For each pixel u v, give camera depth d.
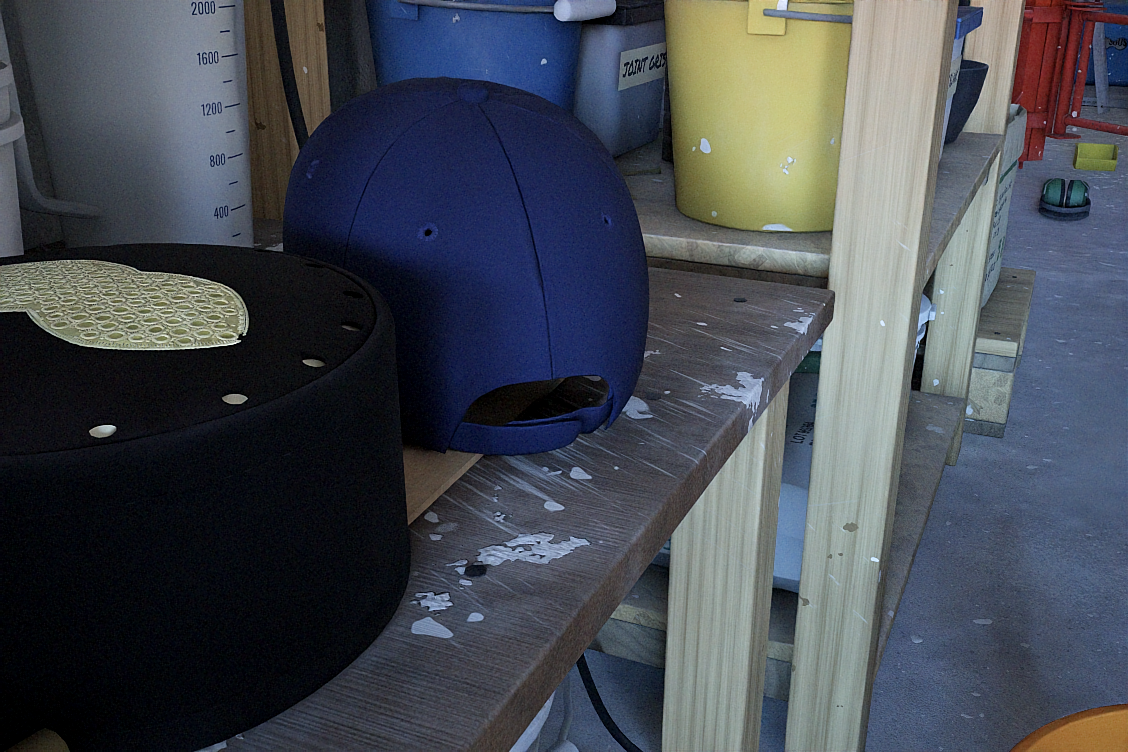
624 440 0.509
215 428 0.287
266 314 0.343
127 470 0.276
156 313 0.333
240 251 0.410
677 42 0.899
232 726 0.316
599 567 0.407
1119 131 2.988
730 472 0.714
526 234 0.465
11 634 0.285
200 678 0.306
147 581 0.289
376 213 0.467
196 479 0.287
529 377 0.460
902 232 0.759
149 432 0.283
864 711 0.912
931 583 1.252
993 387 1.593
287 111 0.928
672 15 0.899
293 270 0.390
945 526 1.373
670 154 1.176
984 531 1.362
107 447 0.276
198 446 0.284
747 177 0.891
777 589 1.050
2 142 0.551
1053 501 1.436
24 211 0.801
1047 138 4.015
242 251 0.411
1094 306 2.195
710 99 0.883
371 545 0.347
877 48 0.727
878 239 0.767
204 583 0.297
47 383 0.296
